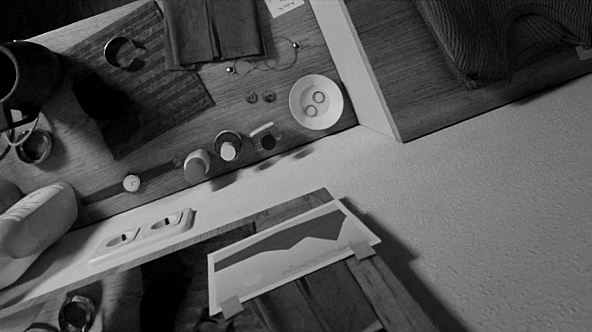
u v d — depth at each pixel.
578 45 0.593
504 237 0.307
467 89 0.562
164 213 0.680
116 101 0.802
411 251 0.331
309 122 0.785
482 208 0.356
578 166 0.367
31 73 0.687
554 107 0.526
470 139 0.521
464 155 0.479
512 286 0.257
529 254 0.279
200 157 0.735
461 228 0.338
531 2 0.593
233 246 0.401
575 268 0.253
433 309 0.262
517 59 0.585
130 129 0.786
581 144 0.405
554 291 0.242
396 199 0.430
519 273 0.266
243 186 0.671
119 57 0.827
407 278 0.300
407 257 0.325
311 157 0.695
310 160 0.680
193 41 0.826
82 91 0.809
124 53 0.828
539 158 0.407
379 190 0.467
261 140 0.697
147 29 0.836
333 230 0.360
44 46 0.781
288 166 0.691
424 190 0.428
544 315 0.228
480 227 0.330
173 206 0.701
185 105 0.807
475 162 0.450
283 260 0.341
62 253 0.663
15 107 0.726
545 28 0.595
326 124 0.780
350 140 0.712
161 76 0.819
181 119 0.803
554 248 0.277
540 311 0.231
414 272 0.304
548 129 0.467
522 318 0.231
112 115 0.800
